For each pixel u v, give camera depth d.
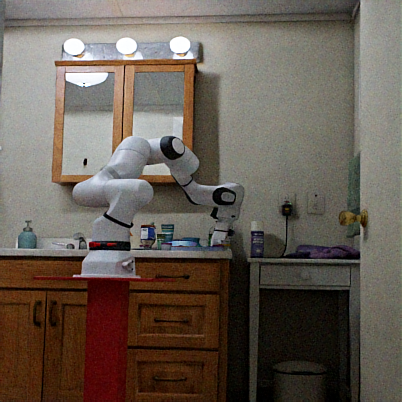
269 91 2.975
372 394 1.724
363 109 1.899
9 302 2.423
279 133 2.952
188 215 2.952
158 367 2.356
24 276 2.427
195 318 2.361
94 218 2.989
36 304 2.378
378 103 1.731
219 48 3.015
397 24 1.570
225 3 2.894
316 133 2.938
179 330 2.363
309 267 2.536
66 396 2.370
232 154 2.962
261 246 2.818
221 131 2.977
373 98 1.786
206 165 2.967
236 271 2.909
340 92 2.946
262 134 2.959
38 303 2.394
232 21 3.012
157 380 2.311
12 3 2.930
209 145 2.975
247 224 2.925
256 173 2.944
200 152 2.976
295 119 2.952
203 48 3.022
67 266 2.417
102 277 1.917
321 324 2.854
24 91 3.078
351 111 2.934
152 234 2.567
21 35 3.106
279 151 2.944
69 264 2.417
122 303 2.028
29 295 2.419
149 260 2.412
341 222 1.837
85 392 1.996
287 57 2.983
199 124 2.989
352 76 2.949
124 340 2.055
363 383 1.824
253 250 2.817
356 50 2.894
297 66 2.975
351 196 2.412
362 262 1.869
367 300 1.800
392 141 1.590
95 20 3.070
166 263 2.386
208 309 2.356
